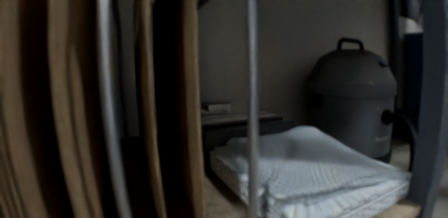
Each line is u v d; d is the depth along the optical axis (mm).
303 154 426
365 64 748
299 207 288
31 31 218
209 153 511
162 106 528
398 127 1416
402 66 1366
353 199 294
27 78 210
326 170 390
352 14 1129
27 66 210
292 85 1038
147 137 321
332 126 802
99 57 193
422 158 320
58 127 182
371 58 757
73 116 224
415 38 1181
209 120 672
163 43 450
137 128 814
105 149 471
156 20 539
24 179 179
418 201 325
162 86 502
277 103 1021
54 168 272
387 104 756
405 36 1240
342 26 1110
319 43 1066
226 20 881
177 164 417
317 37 1057
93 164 309
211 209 365
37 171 213
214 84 901
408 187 348
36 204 195
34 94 228
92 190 272
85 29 312
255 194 274
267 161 410
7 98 164
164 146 561
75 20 245
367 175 359
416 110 1241
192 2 252
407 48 1241
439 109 292
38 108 238
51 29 169
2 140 162
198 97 270
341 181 340
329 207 282
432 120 303
